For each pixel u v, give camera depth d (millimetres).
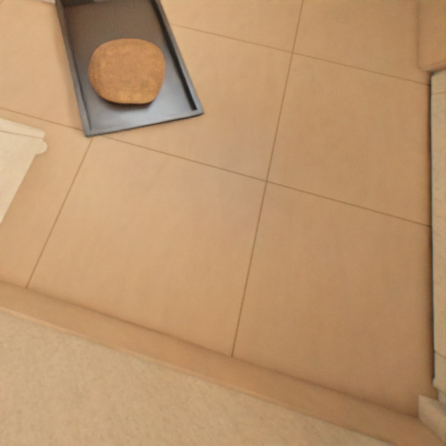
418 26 748
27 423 290
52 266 532
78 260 536
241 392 416
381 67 702
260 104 659
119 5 737
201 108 596
